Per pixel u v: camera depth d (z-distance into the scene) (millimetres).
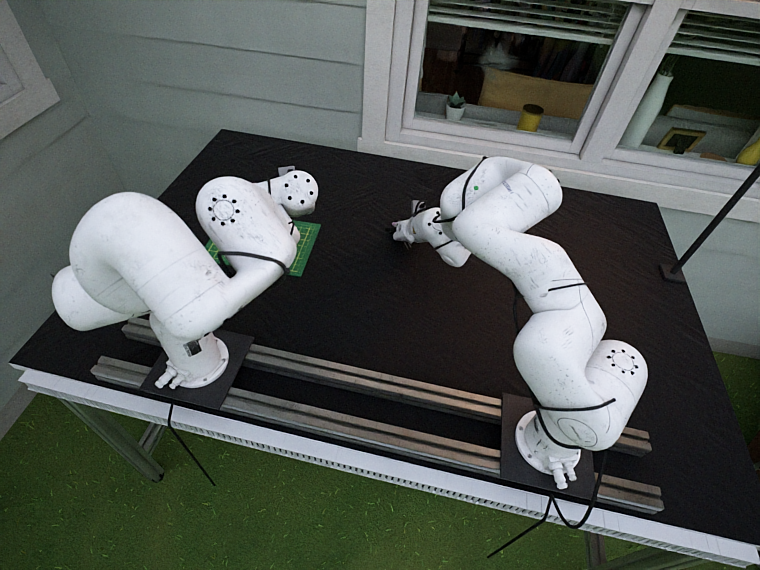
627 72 1320
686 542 781
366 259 1224
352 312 1094
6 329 1625
